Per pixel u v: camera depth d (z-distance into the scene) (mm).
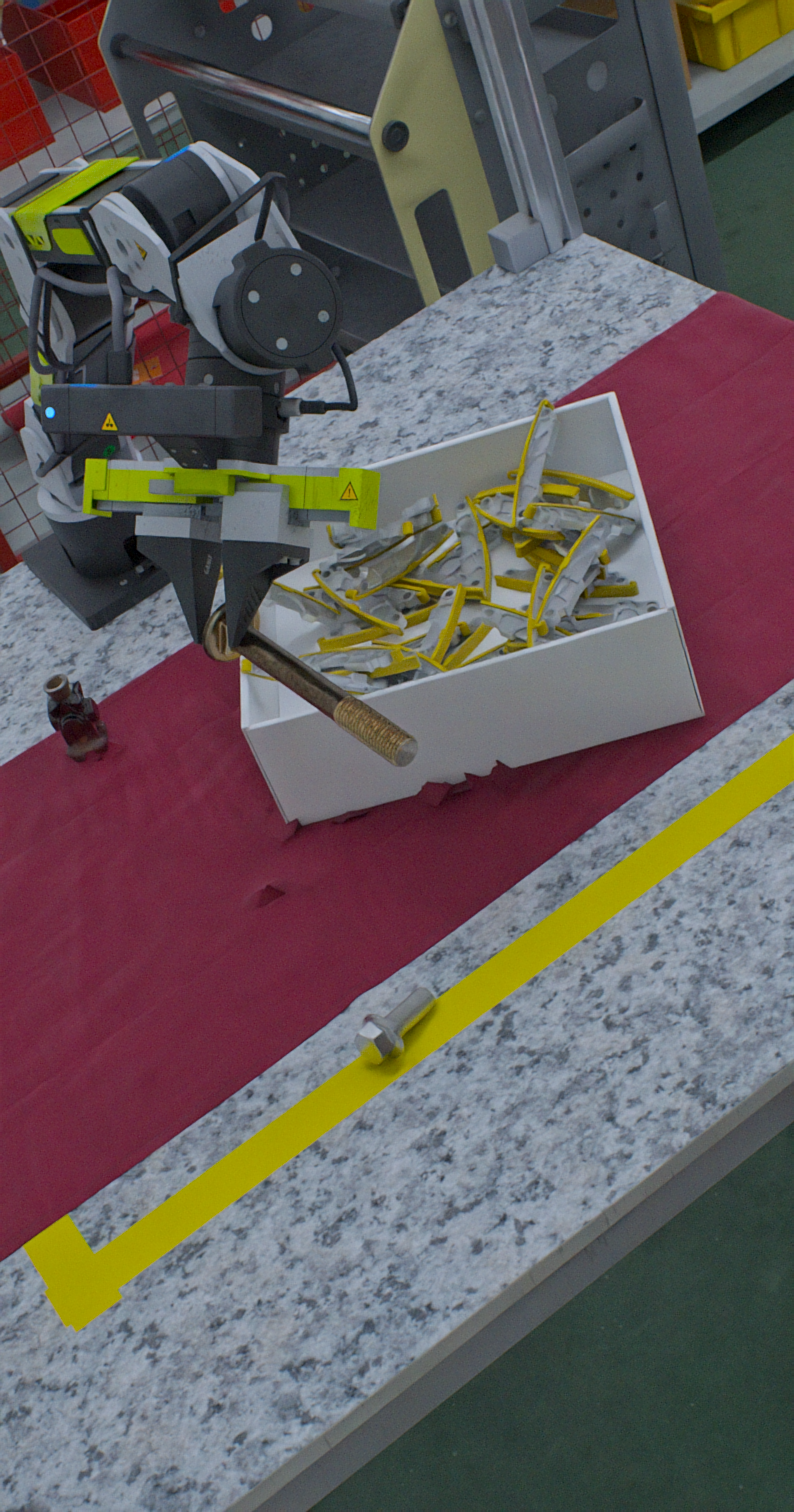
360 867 1308
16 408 3560
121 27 2645
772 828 1225
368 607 1426
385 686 1359
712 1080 1103
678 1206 1121
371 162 2938
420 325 1794
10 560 3237
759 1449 1872
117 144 3014
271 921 1294
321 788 1331
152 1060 1240
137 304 3762
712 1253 2037
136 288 1109
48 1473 1049
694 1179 1117
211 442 1067
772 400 1547
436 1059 1173
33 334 1239
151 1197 1162
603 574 1371
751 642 1352
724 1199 2079
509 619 1342
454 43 2196
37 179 1295
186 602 1111
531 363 1692
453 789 1332
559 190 1785
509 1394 1991
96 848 1403
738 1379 1929
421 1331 1043
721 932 1177
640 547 1410
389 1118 1151
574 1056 1144
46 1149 1213
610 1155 1087
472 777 1328
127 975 1301
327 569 1470
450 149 2257
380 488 1478
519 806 1305
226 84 2436
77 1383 1084
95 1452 1050
